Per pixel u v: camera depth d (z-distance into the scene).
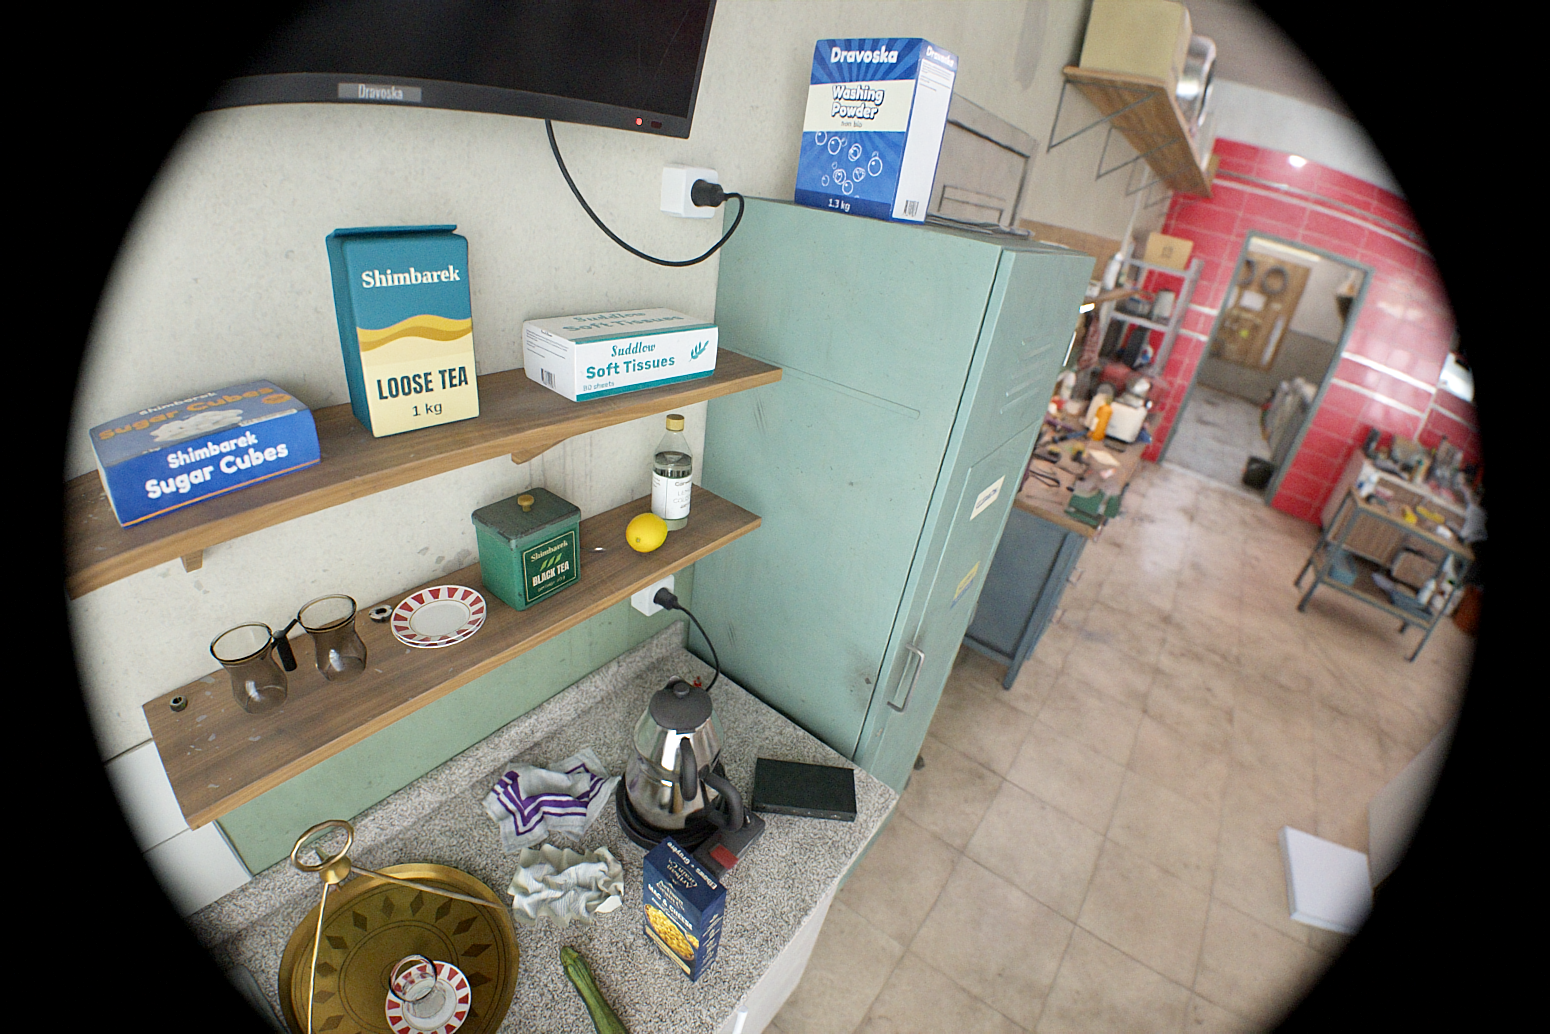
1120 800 2.222
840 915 1.746
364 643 0.698
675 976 0.800
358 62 0.413
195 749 0.530
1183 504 4.873
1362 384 4.414
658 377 0.795
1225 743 2.537
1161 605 3.471
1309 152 4.079
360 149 0.545
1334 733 2.648
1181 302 3.895
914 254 0.812
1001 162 1.686
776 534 1.138
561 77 0.550
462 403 0.618
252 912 0.728
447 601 0.765
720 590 1.291
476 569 0.852
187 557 0.477
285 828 0.761
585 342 0.689
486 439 0.601
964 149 1.475
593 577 0.874
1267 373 8.649
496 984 0.749
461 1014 0.696
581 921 0.837
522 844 0.934
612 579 0.876
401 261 0.515
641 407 0.746
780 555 1.150
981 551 1.318
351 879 0.831
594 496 1.006
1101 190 2.849
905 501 0.949
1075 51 1.898
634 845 0.965
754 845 0.994
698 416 1.135
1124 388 3.708
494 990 0.742
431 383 0.583
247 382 0.550
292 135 0.490
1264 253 8.142
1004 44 1.486
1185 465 5.753
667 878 0.722
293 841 0.778
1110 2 1.693
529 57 0.515
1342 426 4.606
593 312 0.859
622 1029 0.704
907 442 0.913
